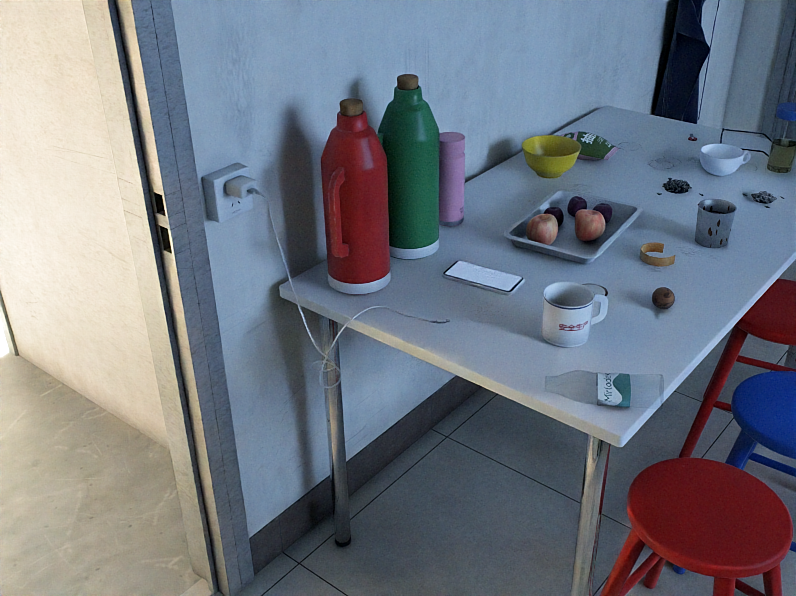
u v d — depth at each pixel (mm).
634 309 1744
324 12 1742
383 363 2299
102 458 2523
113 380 2593
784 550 1600
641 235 2012
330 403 1993
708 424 2598
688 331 1674
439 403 2589
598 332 1677
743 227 2035
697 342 1642
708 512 1682
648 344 1639
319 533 2260
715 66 3450
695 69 2935
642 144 2480
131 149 1543
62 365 2783
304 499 2208
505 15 2230
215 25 1549
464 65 2161
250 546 2096
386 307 1755
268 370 1950
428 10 1988
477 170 2357
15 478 2461
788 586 2095
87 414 2695
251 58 1635
